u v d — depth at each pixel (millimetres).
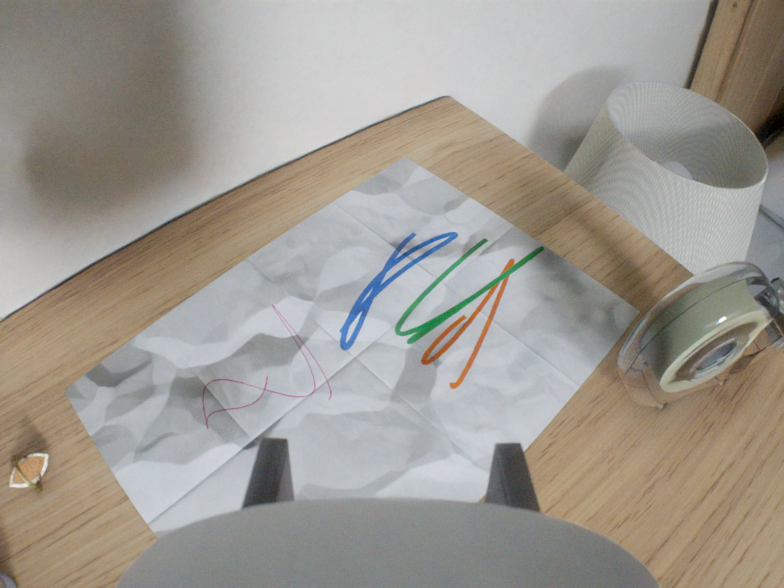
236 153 310
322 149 345
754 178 410
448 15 342
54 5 184
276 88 298
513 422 232
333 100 332
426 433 229
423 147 348
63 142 229
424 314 267
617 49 506
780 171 757
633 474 216
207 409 232
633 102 456
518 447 86
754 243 790
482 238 299
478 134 359
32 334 251
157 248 290
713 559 189
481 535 51
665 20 531
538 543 51
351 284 277
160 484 208
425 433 229
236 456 219
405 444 225
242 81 280
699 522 200
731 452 220
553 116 512
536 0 384
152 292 271
